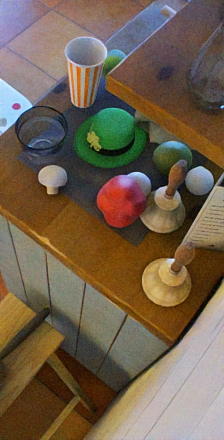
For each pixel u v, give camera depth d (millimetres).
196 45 474
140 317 763
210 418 239
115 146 850
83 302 932
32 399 1520
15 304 1126
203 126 431
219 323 470
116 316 850
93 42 834
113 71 448
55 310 1173
